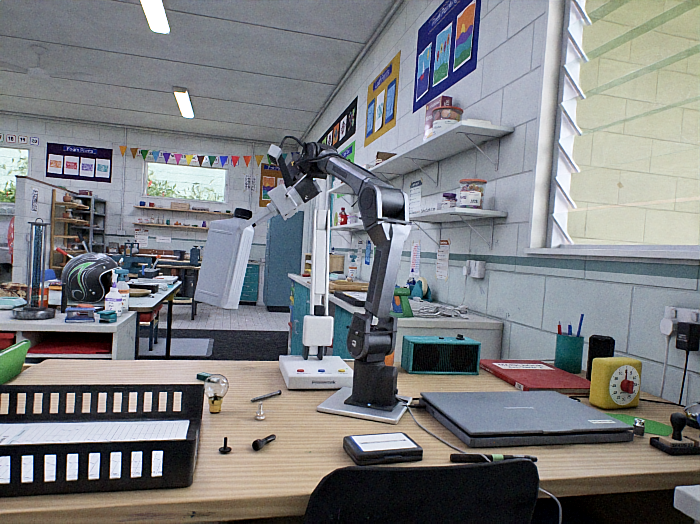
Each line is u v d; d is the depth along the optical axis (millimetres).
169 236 8520
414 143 3171
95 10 4090
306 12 3888
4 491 578
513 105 2060
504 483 662
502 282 2070
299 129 7763
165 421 835
